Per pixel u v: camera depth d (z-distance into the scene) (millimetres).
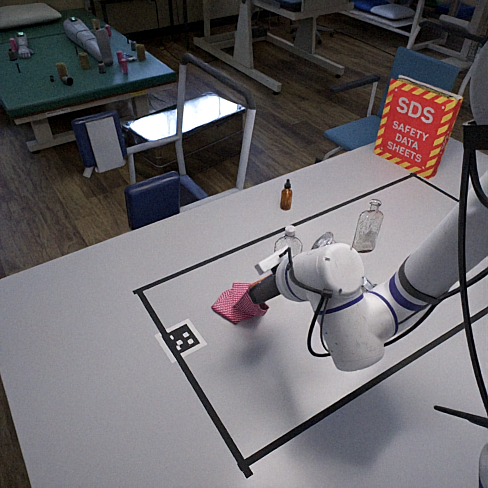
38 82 3129
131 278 1278
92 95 3057
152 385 1024
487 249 651
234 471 885
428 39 5520
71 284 1258
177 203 1636
